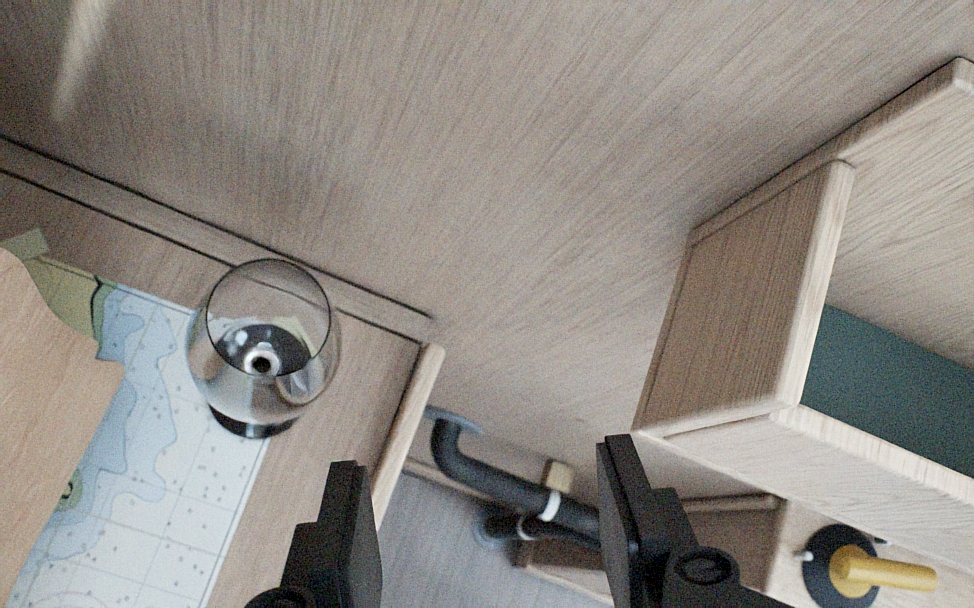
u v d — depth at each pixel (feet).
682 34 0.990
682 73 1.052
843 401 1.360
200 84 1.503
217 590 1.994
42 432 1.532
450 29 1.126
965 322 1.301
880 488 1.122
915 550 1.360
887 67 0.931
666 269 1.556
